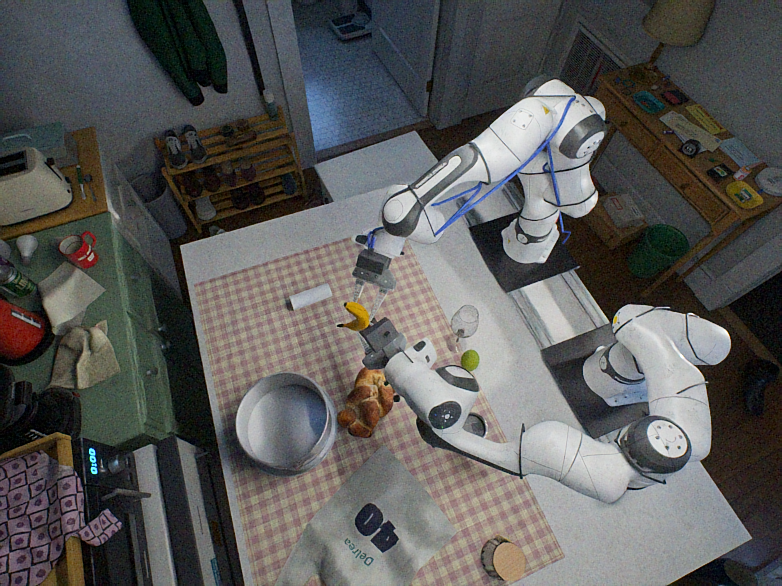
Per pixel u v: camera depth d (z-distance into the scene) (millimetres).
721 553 1159
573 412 1333
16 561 852
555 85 953
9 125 2011
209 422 1935
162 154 2389
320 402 1319
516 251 1517
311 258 1581
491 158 923
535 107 891
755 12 1820
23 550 861
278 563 1125
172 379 1663
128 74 2038
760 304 2513
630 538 1172
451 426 933
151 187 2498
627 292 2532
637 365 1127
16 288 1397
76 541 877
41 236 1578
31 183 1498
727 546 1168
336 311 1480
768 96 1879
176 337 1908
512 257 1542
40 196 1547
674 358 956
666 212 2551
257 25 2091
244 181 2499
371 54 3575
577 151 936
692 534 1180
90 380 1321
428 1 2564
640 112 2102
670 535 1177
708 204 1939
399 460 1253
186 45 1909
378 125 3167
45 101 1990
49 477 939
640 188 2665
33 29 1757
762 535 1940
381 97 3318
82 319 1423
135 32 1910
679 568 1141
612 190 2855
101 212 1652
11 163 1493
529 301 1471
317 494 1205
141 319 1584
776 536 1939
